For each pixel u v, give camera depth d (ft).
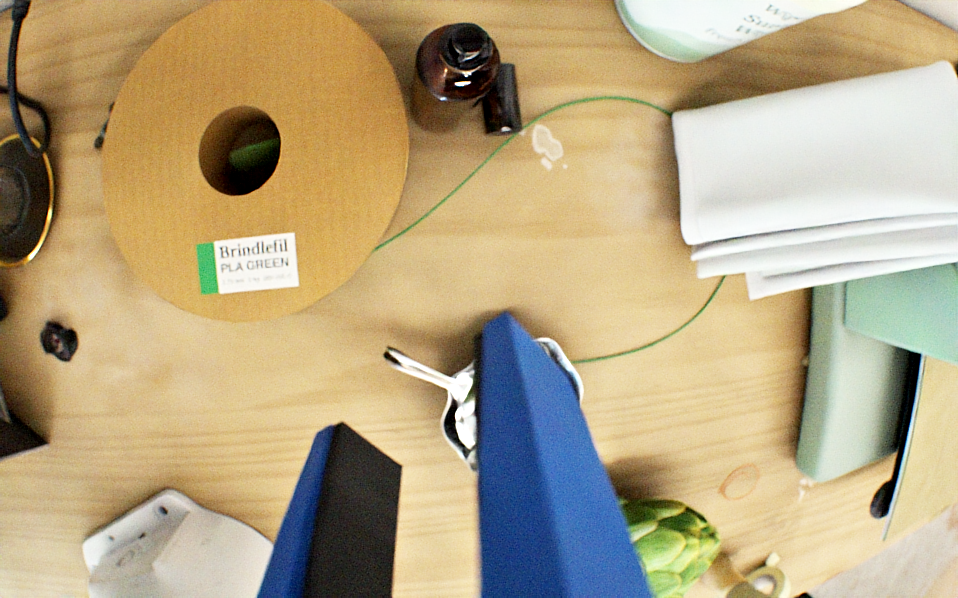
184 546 1.078
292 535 0.180
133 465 1.197
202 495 1.242
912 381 1.277
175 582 0.966
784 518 1.576
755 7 0.830
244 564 1.159
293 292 1.001
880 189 0.893
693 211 1.174
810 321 1.460
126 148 0.894
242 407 1.229
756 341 1.433
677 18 1.035
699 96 1.295
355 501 0.205
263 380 1.228
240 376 1.217
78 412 1.148
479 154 1.232
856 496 1.643
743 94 1.315
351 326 1.245
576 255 1.305
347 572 0.178
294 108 0.947
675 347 1.388
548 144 1.254
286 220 0.979
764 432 1.491
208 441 1.225
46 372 1.114
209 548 1.126
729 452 1.477
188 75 0.896
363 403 1.277
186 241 0.949
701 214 1.163
